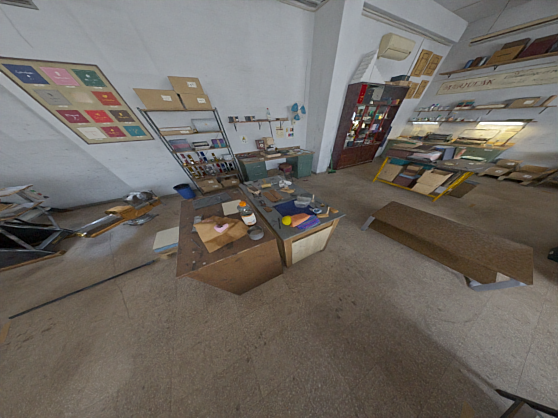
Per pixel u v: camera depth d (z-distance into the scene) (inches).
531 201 97.44
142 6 57.57
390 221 61.61
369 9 82.45
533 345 37.81
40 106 62.49
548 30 97.19
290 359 36.82
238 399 31.78
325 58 88.52
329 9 75.12
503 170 125.25
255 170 112.22
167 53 68.18
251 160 105.73
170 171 104.48
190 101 75.17
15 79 55.81
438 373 34.18
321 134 120.25
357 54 97.70
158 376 34.96
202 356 37.72
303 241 43.47
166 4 59.61
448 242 50.78
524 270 41.14
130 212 80.94
